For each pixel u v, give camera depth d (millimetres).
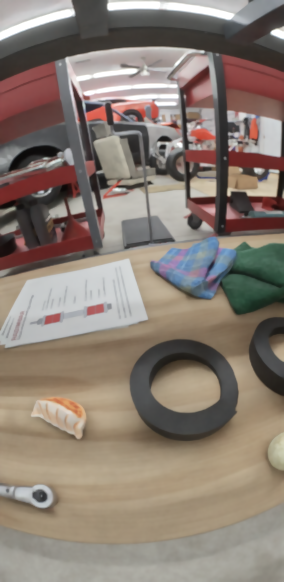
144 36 174
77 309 380
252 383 226
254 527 167
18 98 375
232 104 590
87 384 260
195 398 227
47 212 789
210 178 2731
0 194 578
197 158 756
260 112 639
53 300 413
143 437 197
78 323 350
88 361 290
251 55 195
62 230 960
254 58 205
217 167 616
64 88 388
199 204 1093
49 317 372
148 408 190
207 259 401
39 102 405
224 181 633
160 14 121
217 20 120
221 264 388
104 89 4230
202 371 255
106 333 330
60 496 142
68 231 809
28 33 116
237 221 745
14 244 903
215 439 182
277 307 320
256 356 231
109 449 189
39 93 383
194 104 655
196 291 359
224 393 217
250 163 587
